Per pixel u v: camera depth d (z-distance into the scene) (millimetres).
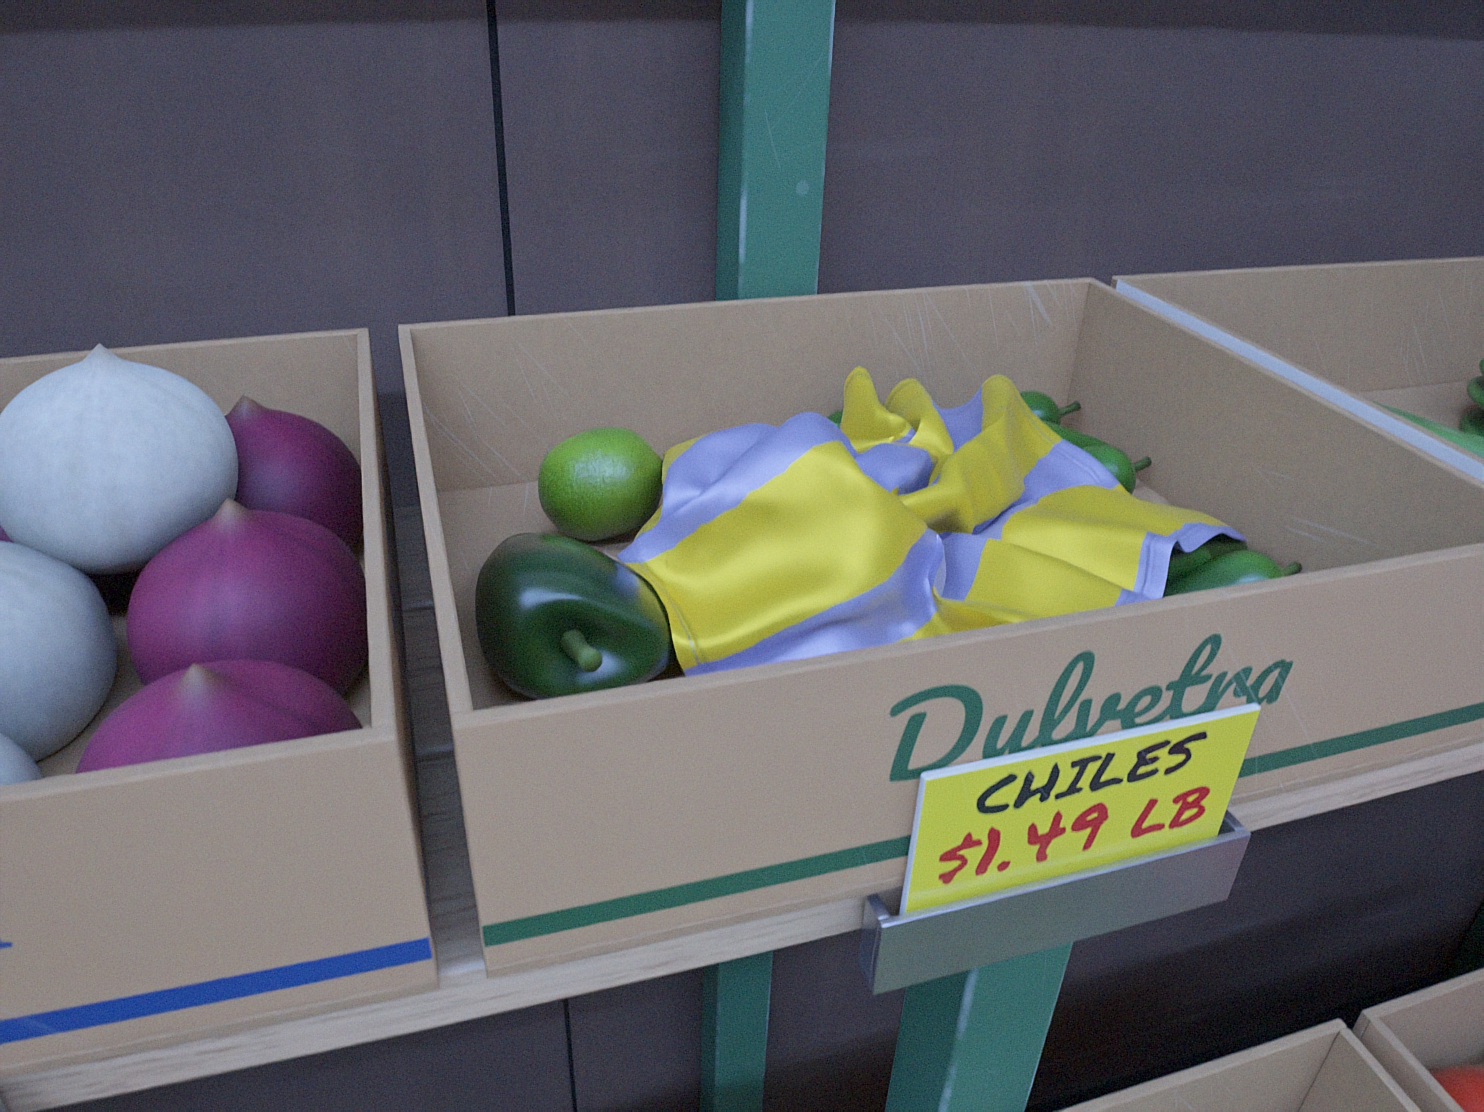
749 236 498
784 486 382
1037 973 373
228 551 338
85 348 477
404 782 246
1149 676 302
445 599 285
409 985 276
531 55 474
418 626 423
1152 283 570
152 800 227
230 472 373
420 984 277
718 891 292
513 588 344
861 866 305
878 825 299
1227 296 588
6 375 427
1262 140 605
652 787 267
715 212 533
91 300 468
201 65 438
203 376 451
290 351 456
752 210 492
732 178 497
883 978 320
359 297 502
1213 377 479
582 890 277
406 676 367
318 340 458
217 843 237
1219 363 475
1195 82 575
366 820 246
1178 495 512
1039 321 560
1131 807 323
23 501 336
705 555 385
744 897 297
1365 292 616
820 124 482
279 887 248
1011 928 327
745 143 477
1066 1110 419
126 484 338
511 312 531
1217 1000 1073
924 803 294
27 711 321
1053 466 495
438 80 468
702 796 273
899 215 563
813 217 503
